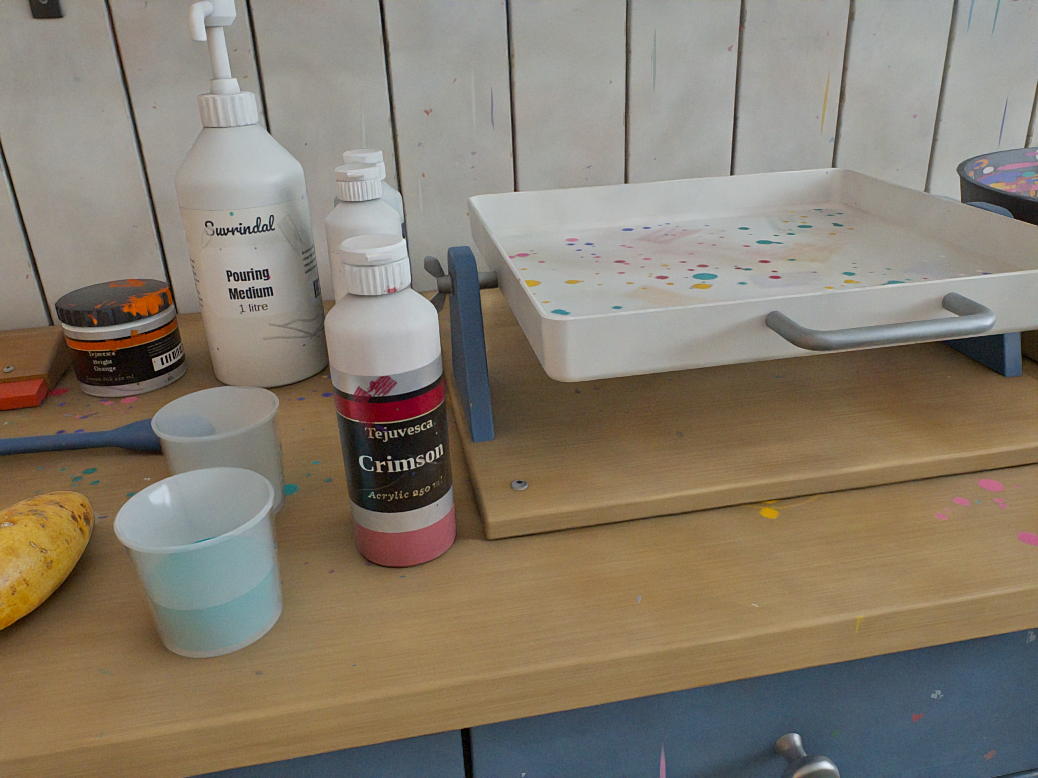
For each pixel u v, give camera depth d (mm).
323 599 420
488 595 417
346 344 391
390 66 802
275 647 389
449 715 371
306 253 652
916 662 445
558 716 412
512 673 369
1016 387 577
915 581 414
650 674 384
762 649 391
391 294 395
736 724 439
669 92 860
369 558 444
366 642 389
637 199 714
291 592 426
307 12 769
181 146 794
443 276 546
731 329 423
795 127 900
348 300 397
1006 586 408
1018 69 921
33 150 772
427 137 833
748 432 532
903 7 870
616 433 537
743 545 447
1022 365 649
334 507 499
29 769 341
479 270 898
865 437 519
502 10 799
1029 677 468
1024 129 952
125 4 739
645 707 421
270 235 620
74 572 449
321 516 490
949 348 645
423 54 801
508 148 852
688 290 544
